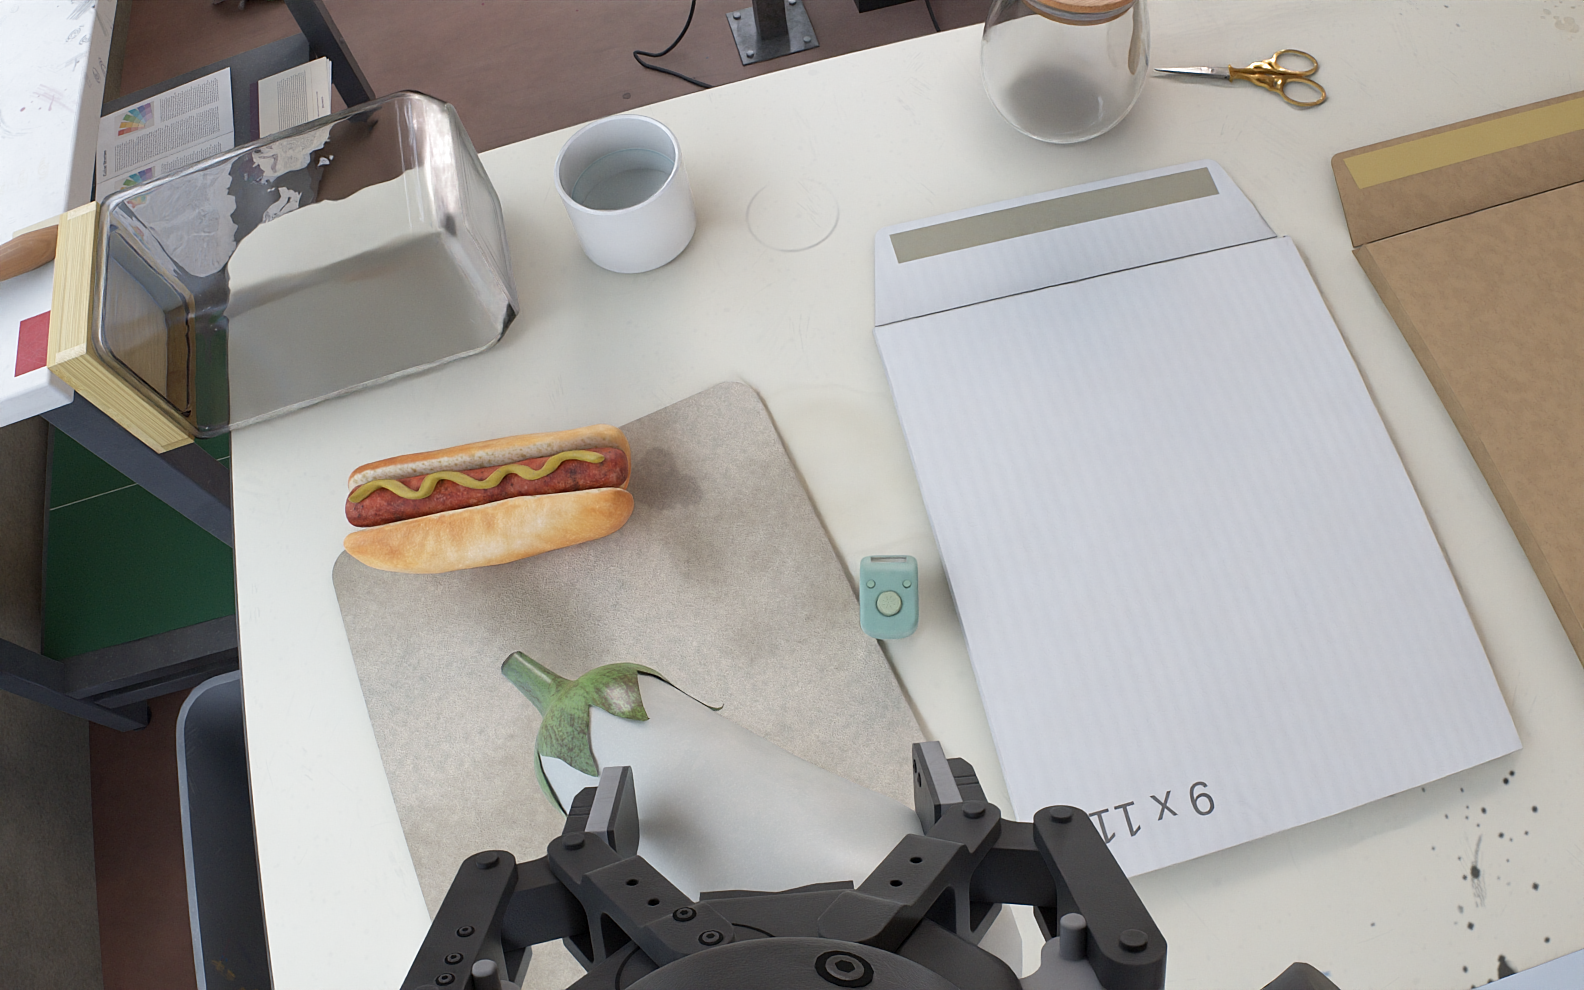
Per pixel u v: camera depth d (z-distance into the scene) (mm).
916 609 505
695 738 293
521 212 657
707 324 612
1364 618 502
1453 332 556
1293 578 514
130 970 1322
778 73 685
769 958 147
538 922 225
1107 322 580
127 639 1303
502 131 1849
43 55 809
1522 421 531
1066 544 532
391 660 543
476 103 1883
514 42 1938
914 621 503
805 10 1900
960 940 190
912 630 506
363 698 540
